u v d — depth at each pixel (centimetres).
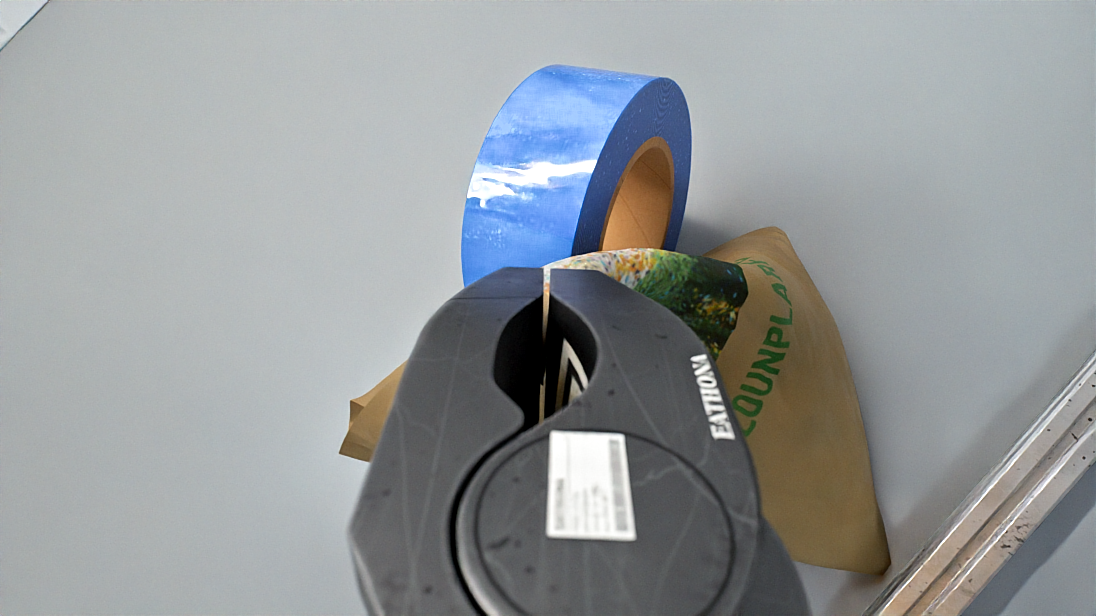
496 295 14.9
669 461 9.7
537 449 9.8
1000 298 27.2
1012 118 29.7
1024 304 26.8
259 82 50.3
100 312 46.9
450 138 41.2
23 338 49.0
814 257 30.5
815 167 32.1
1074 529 23.6
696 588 7.8
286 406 38.1
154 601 36.3
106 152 54.1
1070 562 23.3
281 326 40.4
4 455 45.0
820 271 30.2
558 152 21.5
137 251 48.0
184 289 44.7
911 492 25.8
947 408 26.4
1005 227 28.1
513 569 8.0
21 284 51.5
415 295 37.7
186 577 36.2
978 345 26.8
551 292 15.3
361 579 8.0
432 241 38.7
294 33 51.0
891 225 29.8
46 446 43.9
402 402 10.7
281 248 42.9
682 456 9.9
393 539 8.3
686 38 37.7
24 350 48.4
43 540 40.9
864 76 32.9
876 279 29.2
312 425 36.9
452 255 37.9
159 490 39.1
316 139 45.6
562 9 41.9
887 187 30.5
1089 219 27.1
